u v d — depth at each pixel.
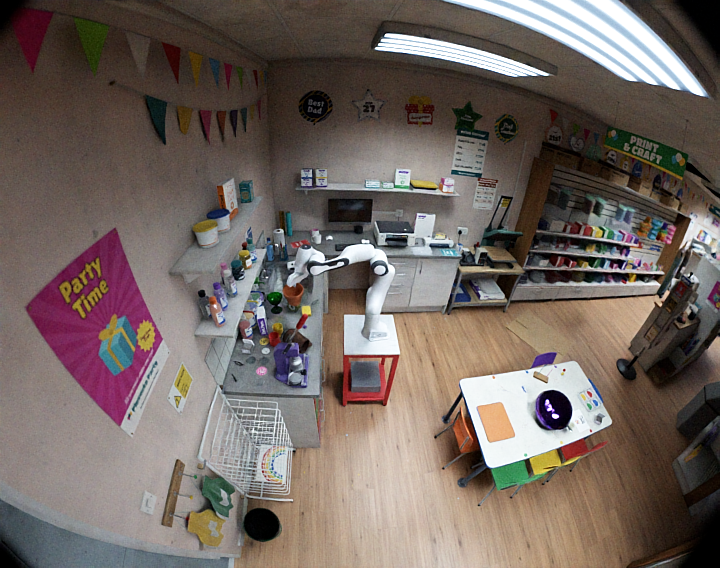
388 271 1.721
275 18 1.030
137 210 0.796
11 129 0.225
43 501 0.241
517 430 1.597
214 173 1.449
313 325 2.041
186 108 0.987
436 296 3.359
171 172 0.993
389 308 3.523
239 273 1.607
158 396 0.894
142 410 0.771
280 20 1.071
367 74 2.326
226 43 1.186
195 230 1.130
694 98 0.401
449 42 1.165
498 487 1.467
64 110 0.368
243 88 1.705
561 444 1.440
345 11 0.980
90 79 0.414
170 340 1.036
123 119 0.620
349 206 3.063
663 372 2.316
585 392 1.753
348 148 2.813
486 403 1.811
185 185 1.132
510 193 3.144
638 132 1.871
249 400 1.520
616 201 3.103
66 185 0.451
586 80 1.157
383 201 3.204
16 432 0.249
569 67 1.066
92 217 0.574
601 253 3.343
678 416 1.667
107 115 0.540
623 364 2.574
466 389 1.926
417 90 2.430
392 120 2.635
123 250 0.732
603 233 3.191
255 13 0.917
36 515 0.241
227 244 1.227
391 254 2.945
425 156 2.882
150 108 0.731
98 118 0.506
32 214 0.352
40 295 0.392
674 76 0.341
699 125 0.587
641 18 0.206
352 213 3.116
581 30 0.482
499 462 1.420
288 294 1.896
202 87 1.106
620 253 3.499
